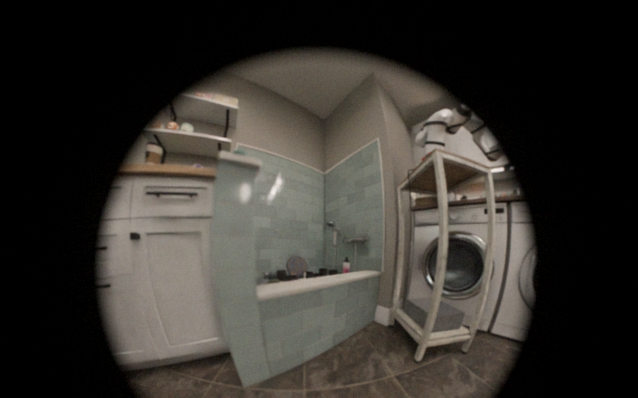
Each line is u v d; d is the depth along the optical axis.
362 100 0.703
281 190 1.026
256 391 0.366
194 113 0.439
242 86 0.576
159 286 0.311
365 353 0.589
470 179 0.387
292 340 0.487
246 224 0.340
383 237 0.819
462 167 0.348
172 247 0.331
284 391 0.383
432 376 0.371
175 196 0.308
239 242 0.336
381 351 0.589
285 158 0.984
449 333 0.450
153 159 0.224
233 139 0.703
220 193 0.281
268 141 0.869
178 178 0.296
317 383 0.427
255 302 0.384
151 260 0.287
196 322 0.403
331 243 1.295
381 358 0.539
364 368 0.491
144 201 0.242
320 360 0.557
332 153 1.141
